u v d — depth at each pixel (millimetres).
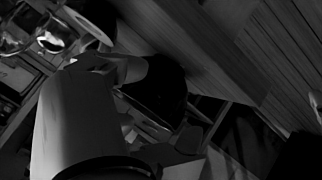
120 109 1874
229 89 372
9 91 1991
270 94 2462
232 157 3053
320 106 482
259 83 362
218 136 2931
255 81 358
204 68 357
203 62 343
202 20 311
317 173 2398
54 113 143
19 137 2044
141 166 128
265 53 1936
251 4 393
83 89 158
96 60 211
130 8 330
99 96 158
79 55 211
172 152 178
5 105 1843
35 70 1713
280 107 2582
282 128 3047
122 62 236
